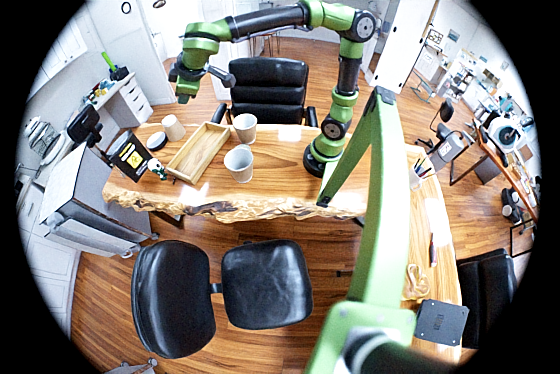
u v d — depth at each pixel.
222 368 0.716
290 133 0.783
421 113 2.366
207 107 2.107
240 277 0.726
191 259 0.499
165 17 2.511
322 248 1.230
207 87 2.414
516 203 1.103
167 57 3.549
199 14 1.138
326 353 0.058
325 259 1.186
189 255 0.494
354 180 0.659
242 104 1.050
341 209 0.597
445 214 0.575
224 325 0.908
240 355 0.790
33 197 0.481
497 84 1.871
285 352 0.817
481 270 0.366
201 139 0.742
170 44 3.222
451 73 2.529
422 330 0.290
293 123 1.140
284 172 0.669
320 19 0.205
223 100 2.188
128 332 0.730
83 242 0.552
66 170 0.521
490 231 1.184
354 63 0.306
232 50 1.706
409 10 1.282
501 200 1.434
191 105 2.149
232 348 0.816
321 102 2.207
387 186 0.113
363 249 0.107
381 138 0.142
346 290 1.056
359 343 0.057
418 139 1.826
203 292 0.510
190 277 0.466
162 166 0.618
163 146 0.731
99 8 0.668
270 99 1.015
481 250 1.078
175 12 2.458
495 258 0.318
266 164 0.687
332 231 1.301
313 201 0.608
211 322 0.473
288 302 0.669
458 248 1.142
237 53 1.900
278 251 0.794
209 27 0.173
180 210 0.593
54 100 0.746
